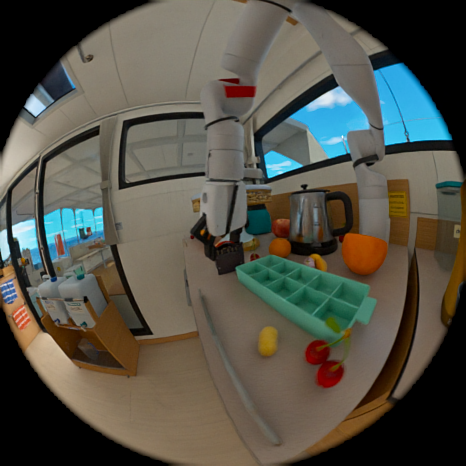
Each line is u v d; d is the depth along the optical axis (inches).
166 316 34.32
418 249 4.63
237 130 7.75
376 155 6.36
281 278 7.96
